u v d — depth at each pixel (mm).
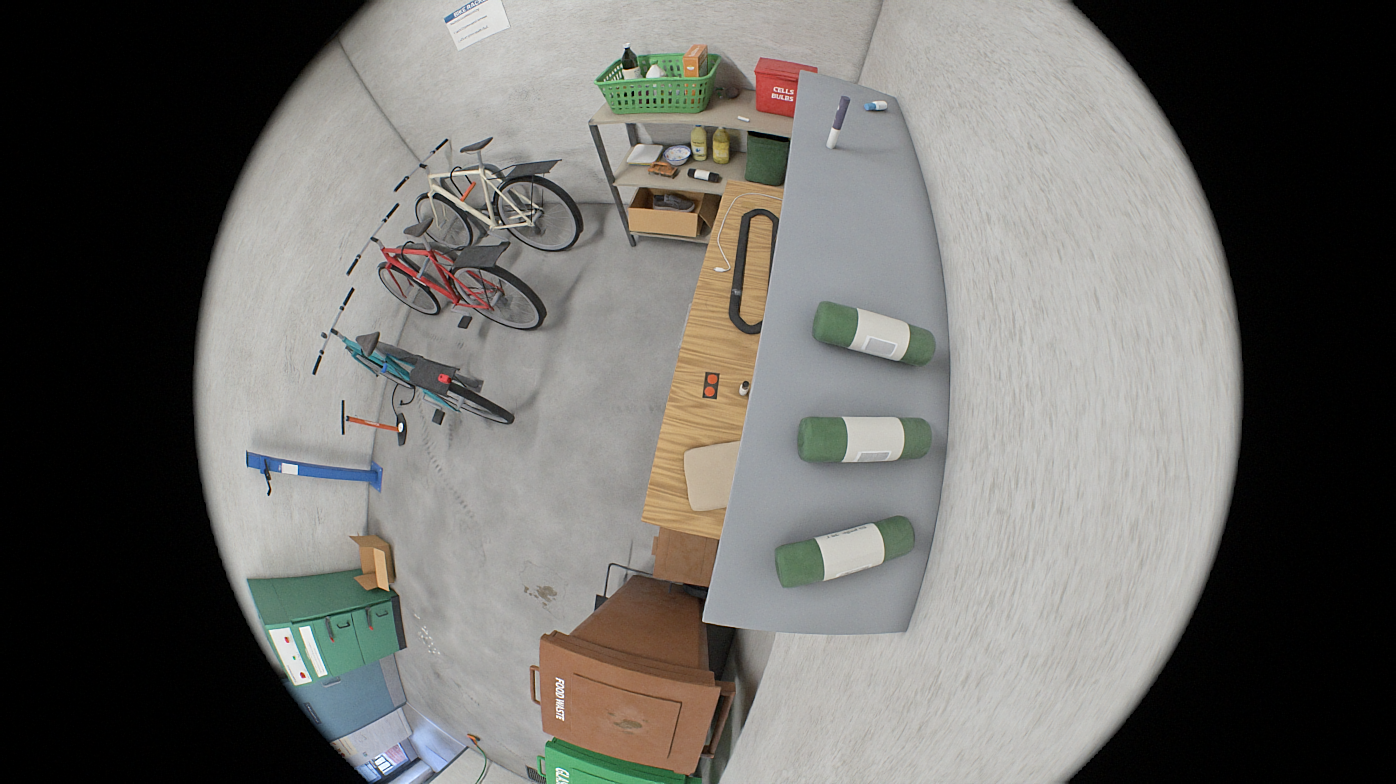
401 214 1531
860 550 298
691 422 897
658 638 930
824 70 922
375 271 1468
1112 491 105
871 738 239
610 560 1623
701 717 629
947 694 182
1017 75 142
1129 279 94
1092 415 144
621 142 1559
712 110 1058
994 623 182
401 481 1665
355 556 1315
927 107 419
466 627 1445
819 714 400
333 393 1243
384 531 1557
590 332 1913
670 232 1795
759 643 988
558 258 2039
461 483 1689
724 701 700
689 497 841
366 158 901
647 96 955
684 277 1995
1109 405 125
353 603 917
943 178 410
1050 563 149
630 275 2000
